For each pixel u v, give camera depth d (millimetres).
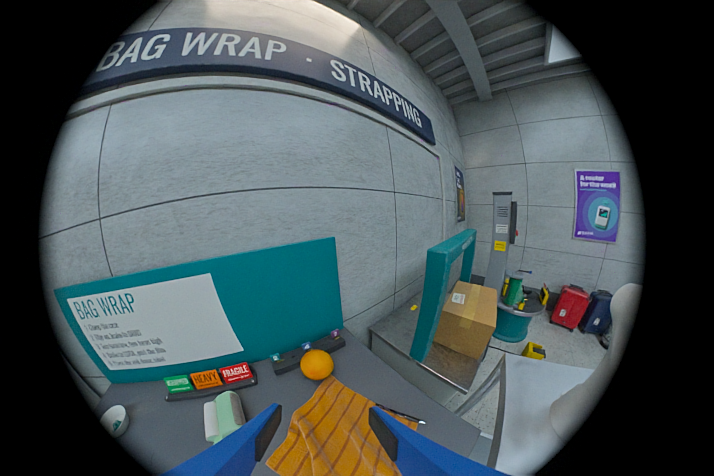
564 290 523
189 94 183
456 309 470
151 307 187
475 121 1306
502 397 140
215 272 307
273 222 422
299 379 331
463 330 412
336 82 411
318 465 87
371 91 514
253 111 319
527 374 141
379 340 675
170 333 215
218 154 296
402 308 832
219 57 164
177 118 189
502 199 646
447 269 355
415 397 238
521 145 891
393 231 738
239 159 335
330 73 387
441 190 1088
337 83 414
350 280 616
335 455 116
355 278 630
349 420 199
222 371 268
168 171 218
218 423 120
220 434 97
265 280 389
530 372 139
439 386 357
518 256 1229
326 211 518
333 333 471
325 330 527
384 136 639
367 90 500
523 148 882
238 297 346
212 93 225
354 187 572
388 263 745
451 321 457
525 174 971
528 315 632
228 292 329
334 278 522
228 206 341
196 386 199
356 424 191
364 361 398
